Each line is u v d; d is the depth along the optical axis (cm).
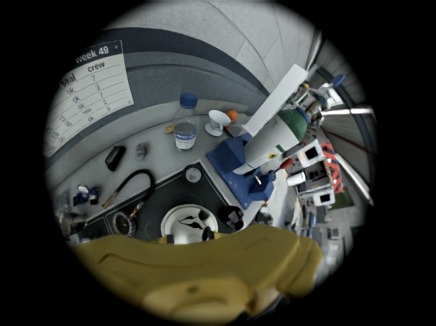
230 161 20.6
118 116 12.8
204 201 20.4
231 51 12.5
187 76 18.2
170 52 7.7
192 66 15.2
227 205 21.7
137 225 10.2
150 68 9.1
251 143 17.8
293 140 9.1
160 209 15.3
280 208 132.9
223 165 24.0
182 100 11.6
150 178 16.9
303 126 6.9
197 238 7.1
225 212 19.0
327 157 78.6
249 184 26.9
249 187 26.3
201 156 27.0
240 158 18.2
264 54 13.3
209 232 9.0
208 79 23.2
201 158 26.6
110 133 12.4
